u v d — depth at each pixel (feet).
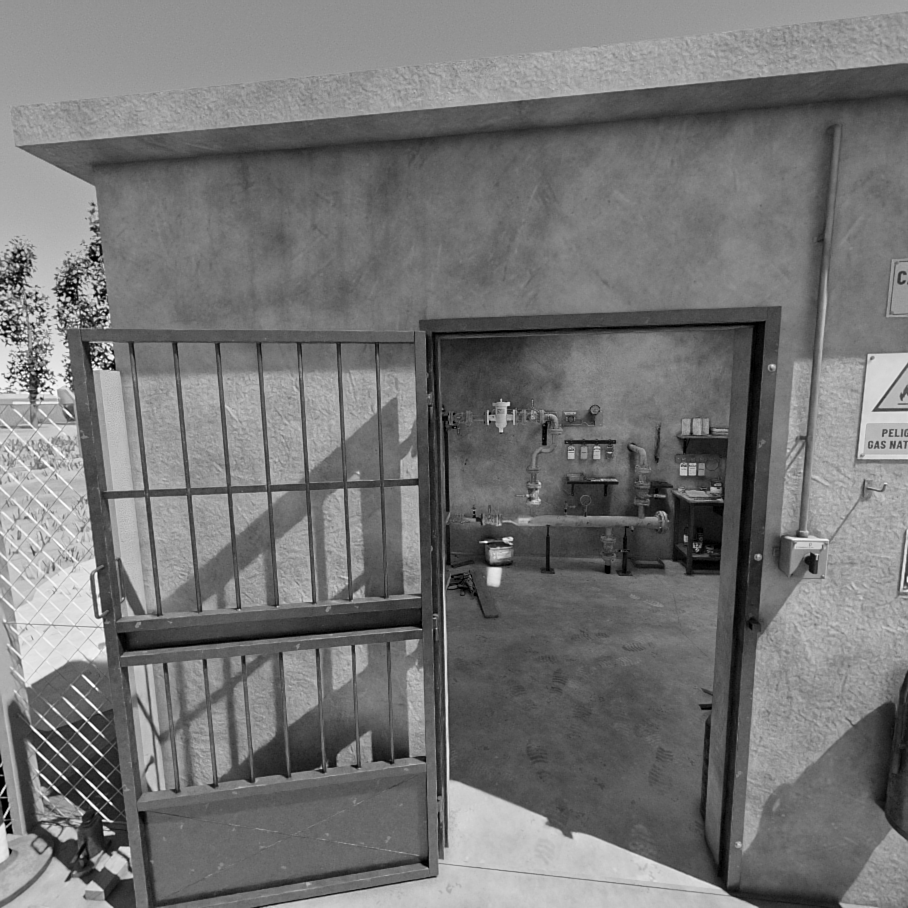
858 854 5.226
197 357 5.394
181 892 5.264
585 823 6.344
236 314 5.268
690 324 4.741
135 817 4.989
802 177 4.413
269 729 5.948
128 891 5.570
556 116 4.452
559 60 4.122
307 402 5.305
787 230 4.487
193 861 5.239
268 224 5.087
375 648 5.614
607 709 8.631
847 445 4.677
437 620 5.395
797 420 4.702
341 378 4.774
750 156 4.442
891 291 4.440
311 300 5.142
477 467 16.811
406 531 5.367
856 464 4.690
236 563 4.853
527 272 4.827
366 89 4.349
